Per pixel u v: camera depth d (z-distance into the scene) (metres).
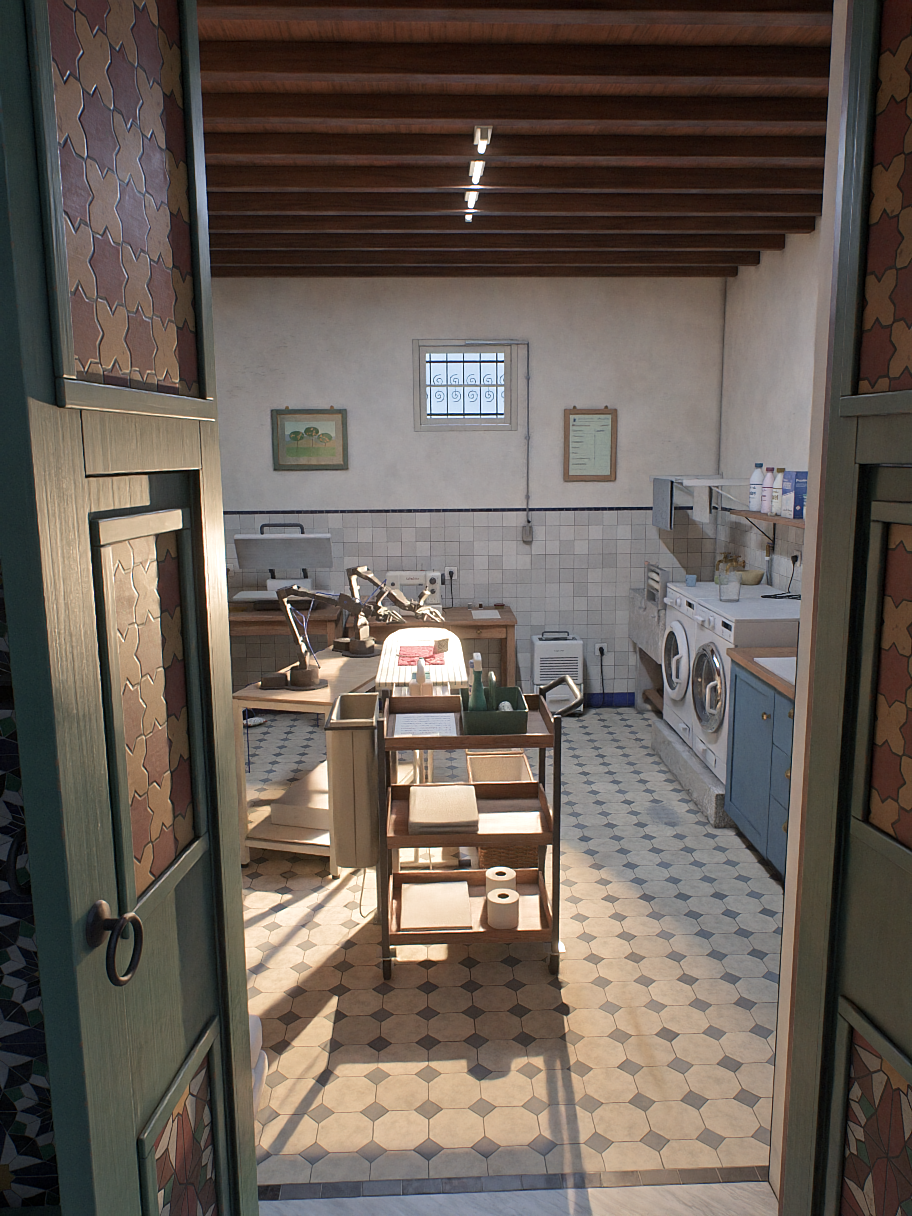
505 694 3.392
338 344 6.174
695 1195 2.283
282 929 3.575
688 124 3.216
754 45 2.772
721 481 5.492
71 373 1.116
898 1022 1.580
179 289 1.460
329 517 6.363
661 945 3.438
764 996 3.112
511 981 3.211
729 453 6.190
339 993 3.148
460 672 3.964
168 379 1.422
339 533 6.384
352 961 3.346
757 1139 2.466
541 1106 2.597
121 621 1.319
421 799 3.320
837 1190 1.770
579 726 6.187
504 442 6.329
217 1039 1.684
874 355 1.540
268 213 4.336
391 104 3.131
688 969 3.277
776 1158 2.269
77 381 1.131
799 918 2.005
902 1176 1.584
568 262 5.536
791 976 2.158
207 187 3.901
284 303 6.116
